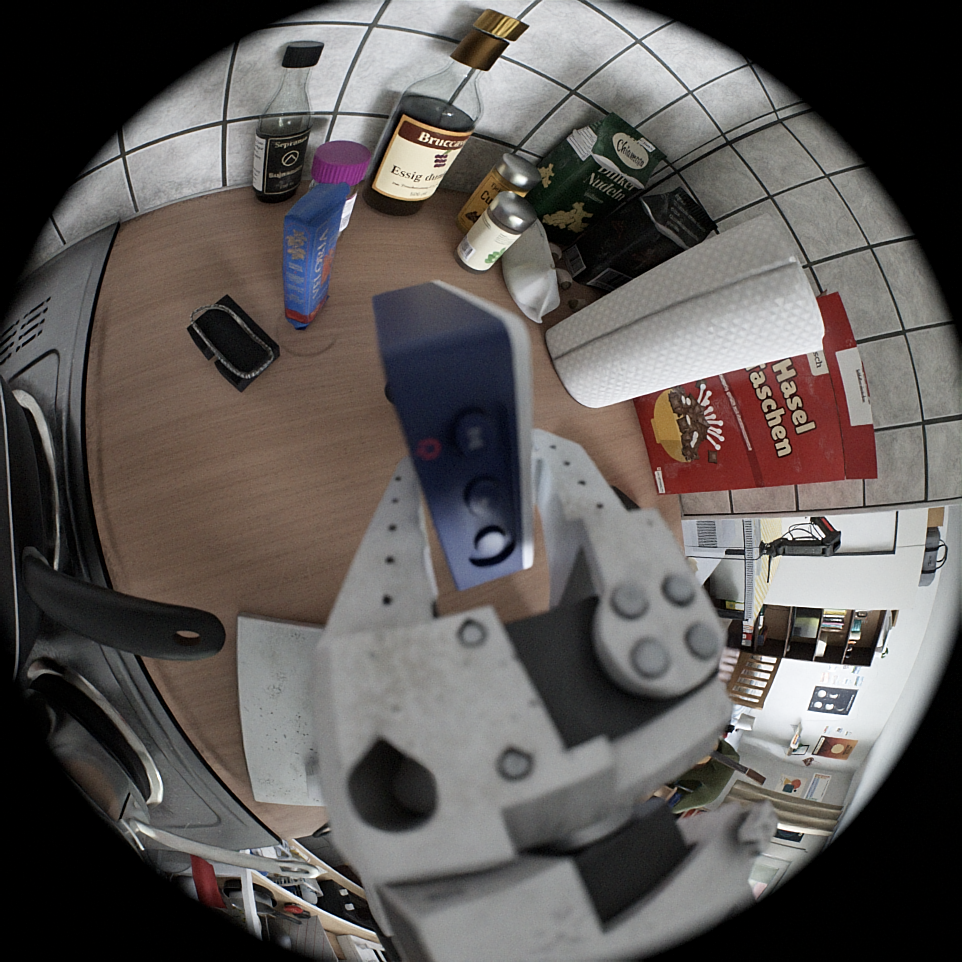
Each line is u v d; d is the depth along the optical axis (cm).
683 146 19.7
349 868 75.4
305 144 13.8
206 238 15.8
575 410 33.3
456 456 6.2
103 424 12.4
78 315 9.4
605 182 23.4
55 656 6.8
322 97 10.9
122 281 11.9
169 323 15.1
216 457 17.3
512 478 6.8
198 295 16.2
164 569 14.7
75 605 6.2
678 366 22.7
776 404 23.4
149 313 14.0
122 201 8.1
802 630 176.1
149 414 14.6
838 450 18.3
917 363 8.8
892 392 13.3
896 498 14.7
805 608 174.9
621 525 5.7
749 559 117.8
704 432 31.9
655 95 12.5
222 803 12.0
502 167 19.9
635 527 5.7
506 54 9.7
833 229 12.1
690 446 34.0
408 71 10.7
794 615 184.9
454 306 6.0
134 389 13.8
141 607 8.8
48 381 8.4
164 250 13.8
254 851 40.6
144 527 14.1
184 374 16.0
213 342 15.9
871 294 11.7
